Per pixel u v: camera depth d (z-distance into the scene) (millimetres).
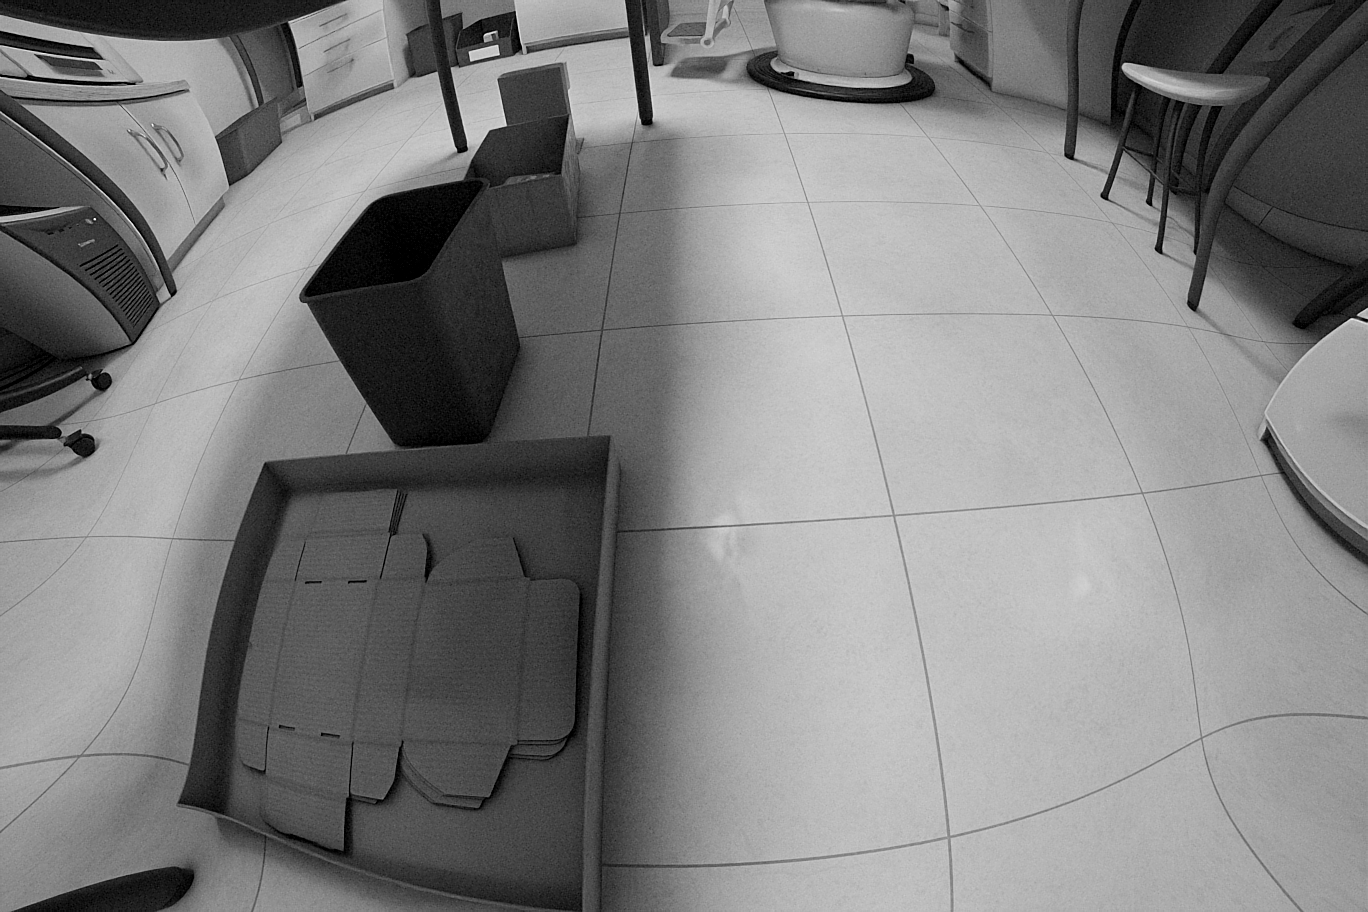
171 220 1562
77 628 735
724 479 866
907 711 648
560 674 688
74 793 571
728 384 979
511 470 880
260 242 1563
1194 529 741
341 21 2067
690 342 1047
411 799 605
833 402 942
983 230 1239
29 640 727
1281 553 674
